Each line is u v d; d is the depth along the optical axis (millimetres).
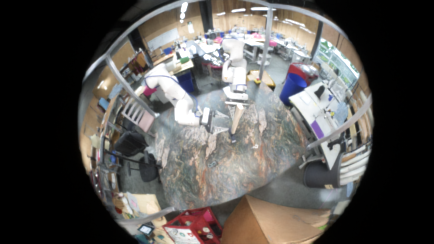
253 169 650
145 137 1727
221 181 623
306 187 968
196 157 728
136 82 3595
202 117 457
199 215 632
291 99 1016
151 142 1657
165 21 2607
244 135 796
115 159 1114
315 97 1027
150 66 1812
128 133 701
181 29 3842
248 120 864
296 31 3209
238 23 4740
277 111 890
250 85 1103
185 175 651
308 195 859
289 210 614
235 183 608
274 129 798
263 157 688
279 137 755
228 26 4861
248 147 742
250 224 369
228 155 723
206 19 3775
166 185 595
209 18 3579
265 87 1075
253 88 1073
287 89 1573
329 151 604
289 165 620
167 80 397
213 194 571
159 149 771
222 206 1052
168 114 977
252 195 1112
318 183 676
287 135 755
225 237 397
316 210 434
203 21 3861
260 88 1069
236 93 429
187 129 863
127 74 2770
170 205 494
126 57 2159
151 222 328
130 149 822
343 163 342
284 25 3686
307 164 1194
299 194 940
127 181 1088
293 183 1087
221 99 1013
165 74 391
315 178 780
